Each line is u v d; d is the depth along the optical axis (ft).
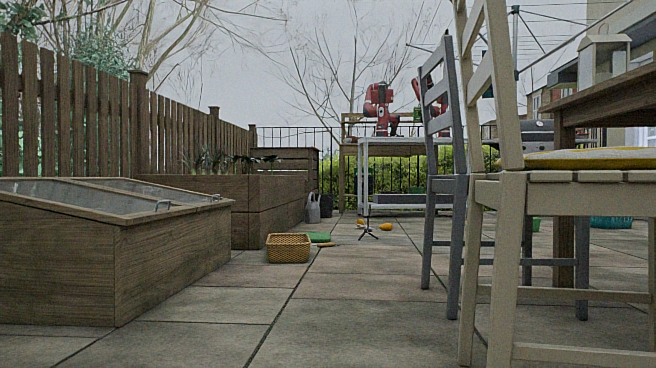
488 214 17.977
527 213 2.228
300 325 4.467
